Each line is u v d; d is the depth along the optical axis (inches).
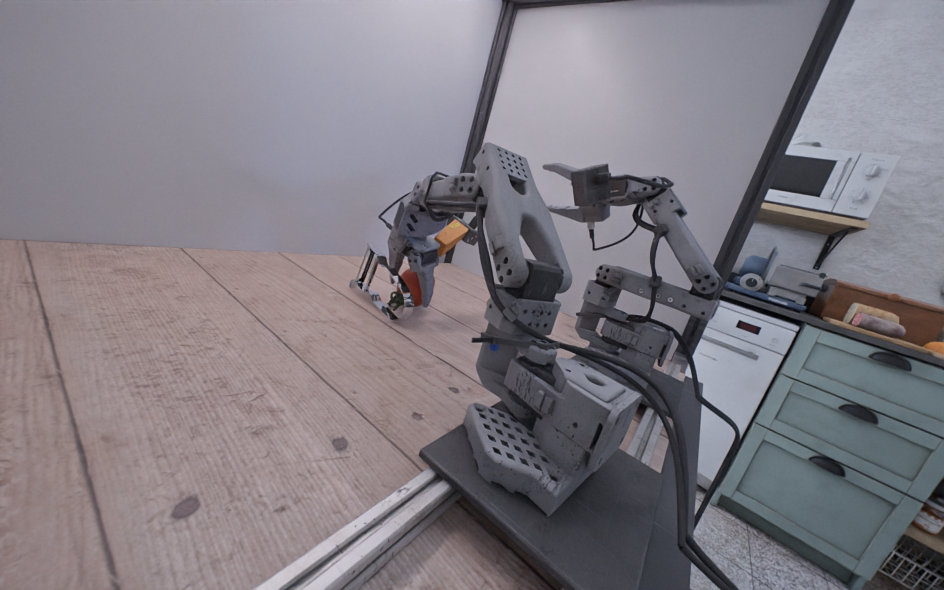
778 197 57.96
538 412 8.79
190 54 17.08
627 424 8.71
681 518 7.55
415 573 6.67
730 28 23.53
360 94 24.56
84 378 8.86
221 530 6.42
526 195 11.38
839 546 48.09
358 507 7.63
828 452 48.28
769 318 51.96
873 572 46.02
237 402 9.57
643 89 26.69
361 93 24.59
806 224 61.17
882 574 52.96
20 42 13.30
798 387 49.95
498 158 11.49
